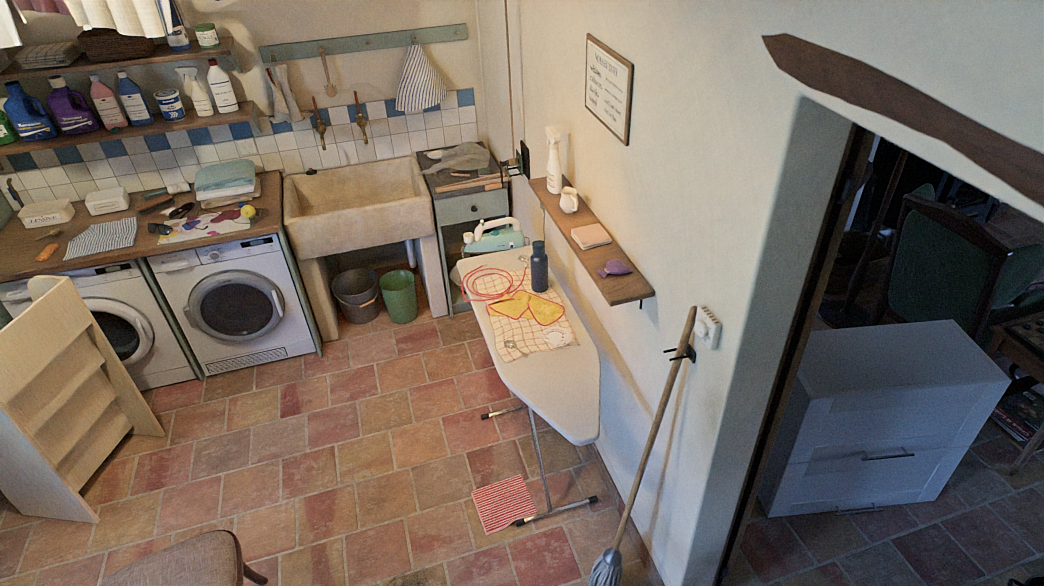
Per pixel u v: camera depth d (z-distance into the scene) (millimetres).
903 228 2996
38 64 2667
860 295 3857
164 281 3019
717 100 1334
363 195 3645
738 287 1411
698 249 1552
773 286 1382
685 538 2045
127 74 2963
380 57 3279
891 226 4180
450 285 3883
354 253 3916
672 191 1619
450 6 3240
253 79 3148
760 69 1176
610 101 1847
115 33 2819
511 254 2763
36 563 2589
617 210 2008
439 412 3189
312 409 3227
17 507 2737
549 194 2332
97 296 2957
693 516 1942
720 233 1436
